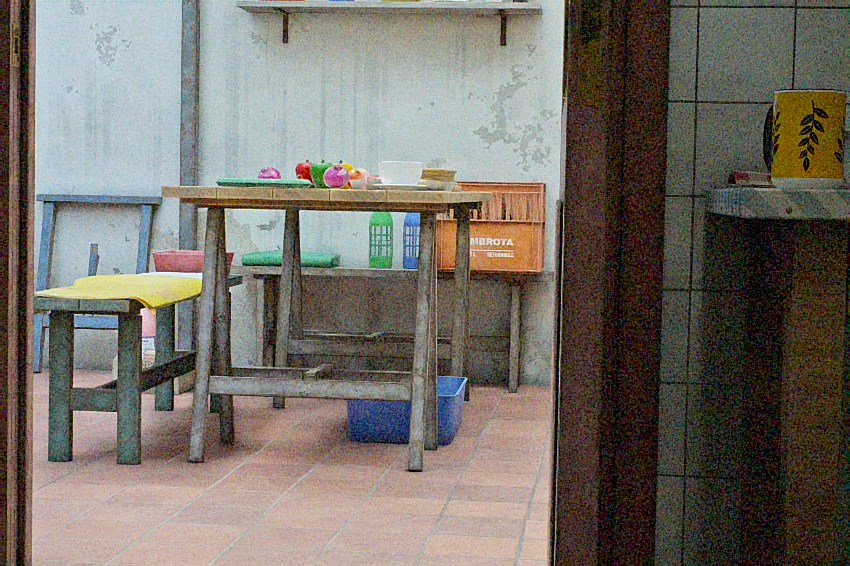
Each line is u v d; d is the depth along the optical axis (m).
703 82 2.535
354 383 4.323
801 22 2.513
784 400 1.905
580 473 1.634
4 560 2.716
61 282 6.456
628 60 2.538
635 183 2.547
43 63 6.417
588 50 1.610
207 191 4.174
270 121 6.325
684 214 2.549
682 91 2.539
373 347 5.425
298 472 4.218
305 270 6.047
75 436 4.741
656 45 2.532
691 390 2.562
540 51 6.191
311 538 3.426
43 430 4.843
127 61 6.378
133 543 3.343
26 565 2.772
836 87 2.512
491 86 6.219
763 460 2.431
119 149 6.400
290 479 4.115
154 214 6.398
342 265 6.277
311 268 6.044
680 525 2.576
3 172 2.681
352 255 6.316
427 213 4.390
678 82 2.539
